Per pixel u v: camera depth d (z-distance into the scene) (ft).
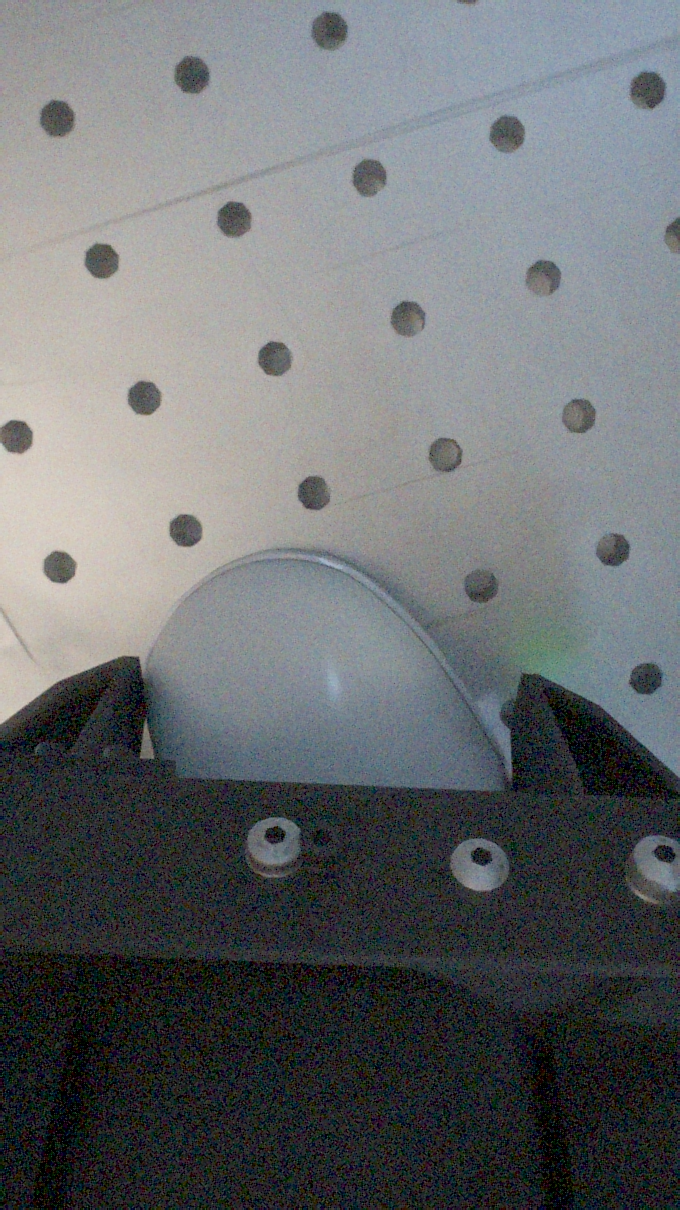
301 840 0.345
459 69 0.591
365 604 0.581
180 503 0.633
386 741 0.549
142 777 0.373
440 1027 0.372
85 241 0.612
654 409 0.616
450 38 0.589
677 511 0.624
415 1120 0.342
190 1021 0.369
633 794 0.545
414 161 0.600
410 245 0.607
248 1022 0.361
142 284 0.615
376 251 0.608
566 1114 0.392
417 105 0.595
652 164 0.596
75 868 0.343
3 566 0.643
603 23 0.585
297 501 0.631
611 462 0.621
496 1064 0.380
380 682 0.556
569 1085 0.401
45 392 0.626
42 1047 0.403
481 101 0.594
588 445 0.620
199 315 0.616
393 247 0.607
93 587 0.643
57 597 0.645
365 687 0.552
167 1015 0.376
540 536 0.629
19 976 0.392
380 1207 0.318
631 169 0.596
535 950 0.327
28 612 0.647
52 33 0.596
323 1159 0.325
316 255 0.609
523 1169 0.362
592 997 0.394
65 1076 0.404
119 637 0.647
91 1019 0.413
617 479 0.623
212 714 0.557
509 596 0.635
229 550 0.637
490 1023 0.391
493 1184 0.344
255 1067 0.348
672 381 0.613
